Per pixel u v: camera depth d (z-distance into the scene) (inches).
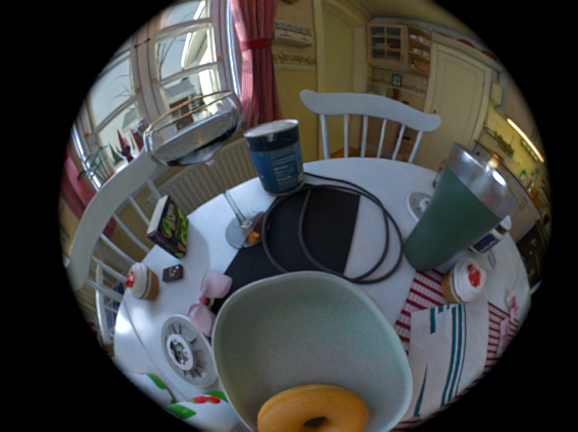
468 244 2.62
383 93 49.45
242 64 17.54
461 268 3.51
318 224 7.85
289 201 9.21
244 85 19.90
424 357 2.09
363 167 12.05
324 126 18.56
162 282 5.05
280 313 4.52
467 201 2.29
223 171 29.65
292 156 8.01
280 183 8.89
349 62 42.51
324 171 11.67
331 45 30.59
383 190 9.78
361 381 2.15
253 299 4.22
